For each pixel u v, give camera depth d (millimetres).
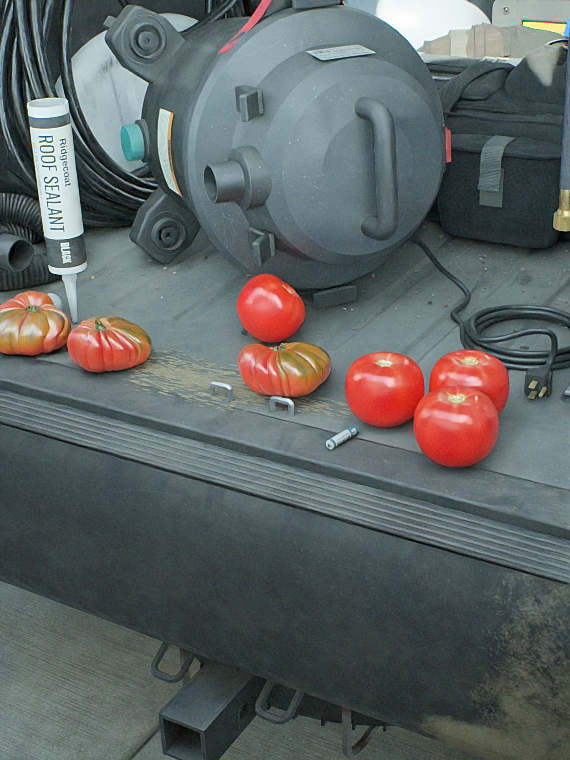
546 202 1680
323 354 1360
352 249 1448
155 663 1468
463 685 1161
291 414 1330
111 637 1900
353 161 1401
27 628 1928
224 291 1676
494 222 1728
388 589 1157
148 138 1658
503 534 1132
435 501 1186
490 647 1120
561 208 1224
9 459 1375
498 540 1123
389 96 1401
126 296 1666
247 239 1491
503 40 1904
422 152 1441
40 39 1754
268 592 1241
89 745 1688
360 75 1382
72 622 1938
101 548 1352
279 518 1205
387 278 1683
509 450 1248
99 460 1312
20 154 1770
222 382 1413
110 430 1343
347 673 1238
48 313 1490
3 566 1472
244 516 1224
